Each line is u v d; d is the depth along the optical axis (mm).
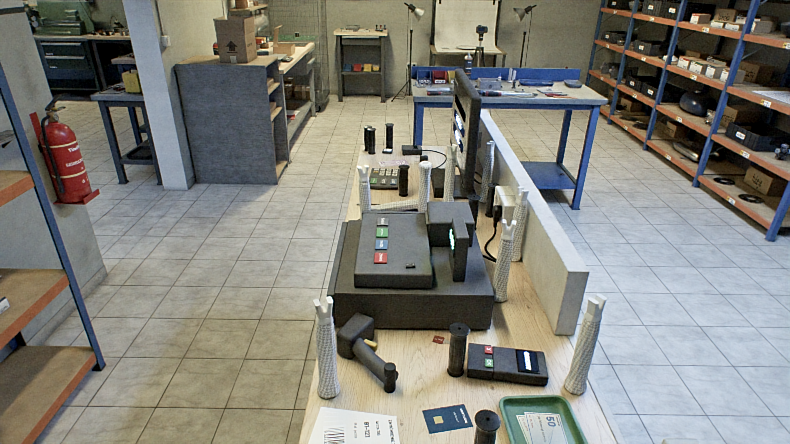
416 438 877
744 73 4024
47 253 2472
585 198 4114
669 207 3980
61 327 2555
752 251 3364
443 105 3538
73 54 6465
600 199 4101
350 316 1121
